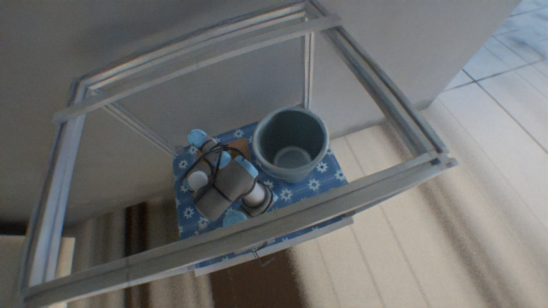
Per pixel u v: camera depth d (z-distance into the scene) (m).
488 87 1.808
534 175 1.380
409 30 0.871
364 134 1.746
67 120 0.449
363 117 1.556
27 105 0.630
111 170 1.153
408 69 1.149
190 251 0.287
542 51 1.939
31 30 0.461
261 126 0.728
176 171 0.990
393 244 1.330
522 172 1.404
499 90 1.776
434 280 1.193
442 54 1.104
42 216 0.336
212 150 0.622
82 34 0.514
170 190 1.685
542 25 2.132
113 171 1.169
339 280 1.279
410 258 1.274
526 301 1.055
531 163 1.424
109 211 1.689
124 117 0.693
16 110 0.630
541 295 1.054
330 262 1.337
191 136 0.623
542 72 1.809
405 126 0.333
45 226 0.333
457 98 1.794
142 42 0.594
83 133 0.832
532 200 1.304
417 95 1.489
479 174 1.450
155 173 1.354
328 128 1.548
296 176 0.744
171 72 0.446
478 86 1.828
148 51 0.543
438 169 0.285
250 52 0.760
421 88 1.407
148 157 1.162
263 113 1.141
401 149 1.638
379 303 1.184
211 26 0.546
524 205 1.299
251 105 1.048
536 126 1.556
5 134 0.693
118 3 0.483
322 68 0.953
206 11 0.577
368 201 0.279
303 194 0.859
